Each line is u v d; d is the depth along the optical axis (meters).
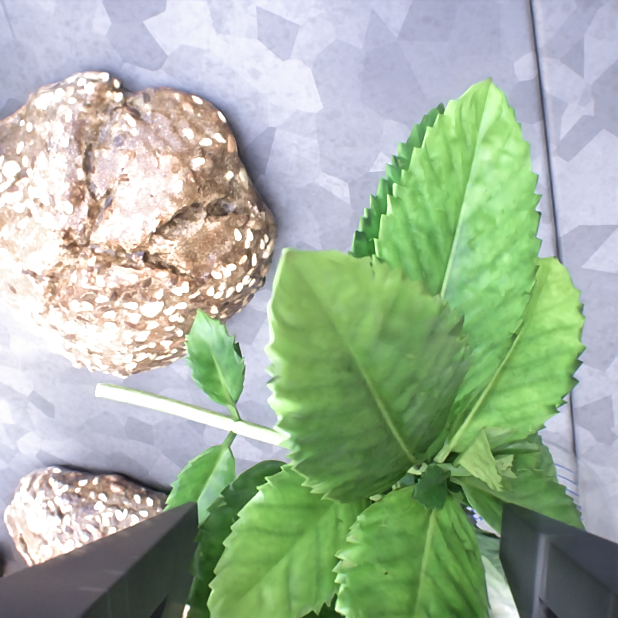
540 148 0.236
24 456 0.380
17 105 0.262
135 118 0.239
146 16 0.235
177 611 0.116
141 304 0.253
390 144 0.245
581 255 0.254
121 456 0.364
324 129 0.246
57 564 0.096
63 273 0.252
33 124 0.248
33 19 0.242
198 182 0.241
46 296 0.259
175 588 0.115
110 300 0.250
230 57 0.238
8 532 0.425
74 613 0.081
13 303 0.273
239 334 0.304
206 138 0.240
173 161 0.237
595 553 0.099
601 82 0.220
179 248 0.243
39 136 0.246
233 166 0.248
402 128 0.241
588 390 0.287
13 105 0.262
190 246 0.244
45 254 0.247
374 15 0.222
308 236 0.271
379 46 0.227
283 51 0.233
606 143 0.230
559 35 0.214
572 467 0.305
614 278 0.257
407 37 0.223
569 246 0.253
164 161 0.237
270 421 0.330
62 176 0.239
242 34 0.233
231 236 0.248
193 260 0.246
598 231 0.248
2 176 0.253
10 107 0.263
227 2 0.228
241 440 0.340
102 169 0.239
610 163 0.234
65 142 0.239
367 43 0.227
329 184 0.257
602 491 0.317
